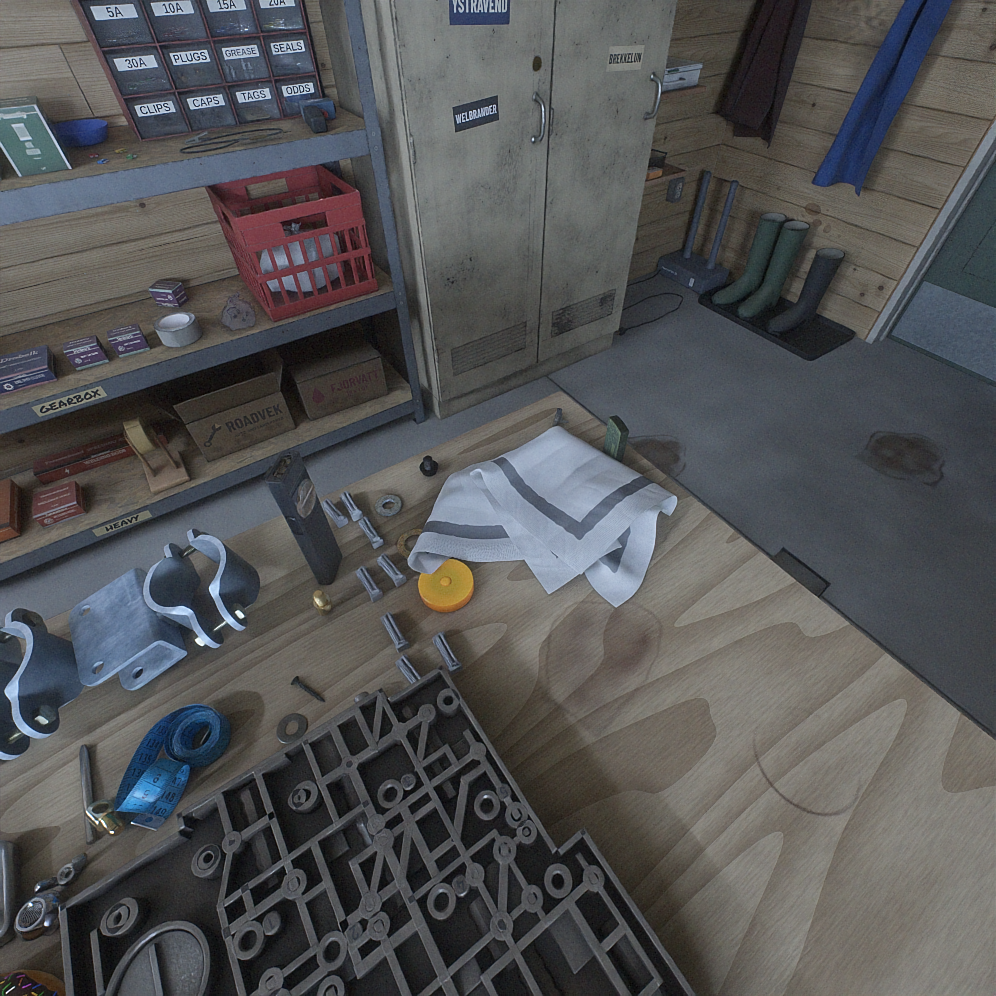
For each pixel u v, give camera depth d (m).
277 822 0.315
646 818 0.352
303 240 1.485
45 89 1.205
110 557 1.591
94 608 0.418
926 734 0.388
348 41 1.339
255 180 1.508
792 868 0.334
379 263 1.834
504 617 0.454
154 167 1.101
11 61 1.152
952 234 2.033
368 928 0.281
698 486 1.778
